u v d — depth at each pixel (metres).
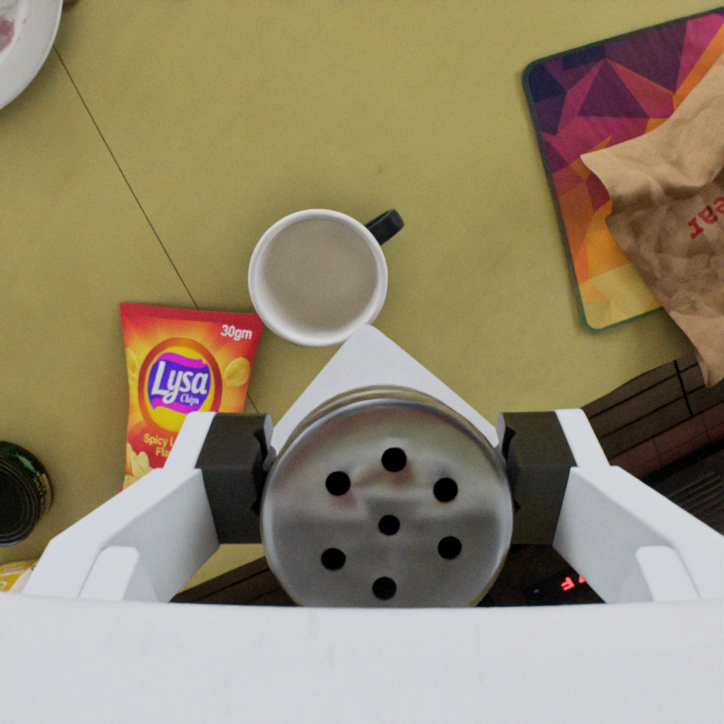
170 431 0.432
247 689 0.051
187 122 0.413
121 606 0.060
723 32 0.412
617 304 0.466
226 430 0.099
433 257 0.450
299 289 0.441
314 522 0.087
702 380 1.523
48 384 0.459
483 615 0.058
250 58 0.403
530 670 0.052
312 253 0.436
